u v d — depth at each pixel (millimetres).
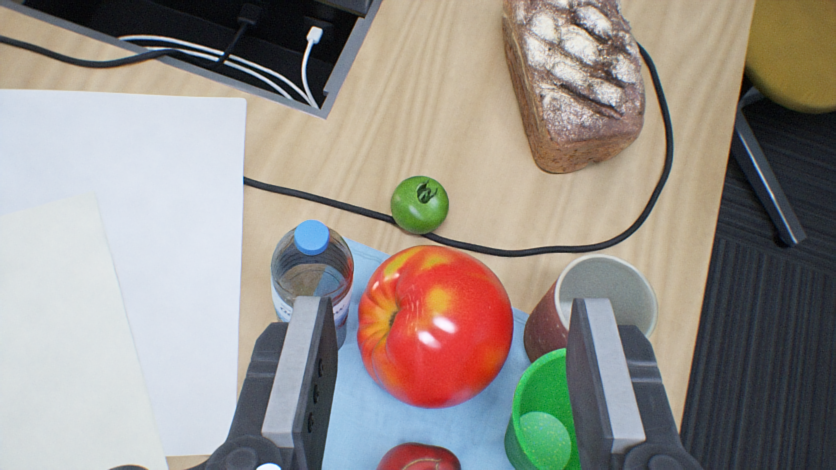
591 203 630
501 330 479
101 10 825
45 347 531
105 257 564
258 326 556
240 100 635
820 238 1514
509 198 624
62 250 563
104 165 592
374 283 504
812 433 1342
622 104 563
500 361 484
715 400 1348
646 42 710
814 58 1037
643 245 618
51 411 514
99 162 592
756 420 1341
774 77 1029
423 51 678
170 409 524
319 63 826
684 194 643
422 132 642
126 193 588
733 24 731
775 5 1070
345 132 634
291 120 633
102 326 540
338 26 768
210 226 584
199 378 534
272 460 119
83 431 511
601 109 564
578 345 146
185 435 517
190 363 538
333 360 159
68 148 594
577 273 519
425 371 460
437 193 570
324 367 147
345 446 526
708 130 674
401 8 696
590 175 641
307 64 823
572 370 153
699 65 705
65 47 640
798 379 1382
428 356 458
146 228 578
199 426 521
